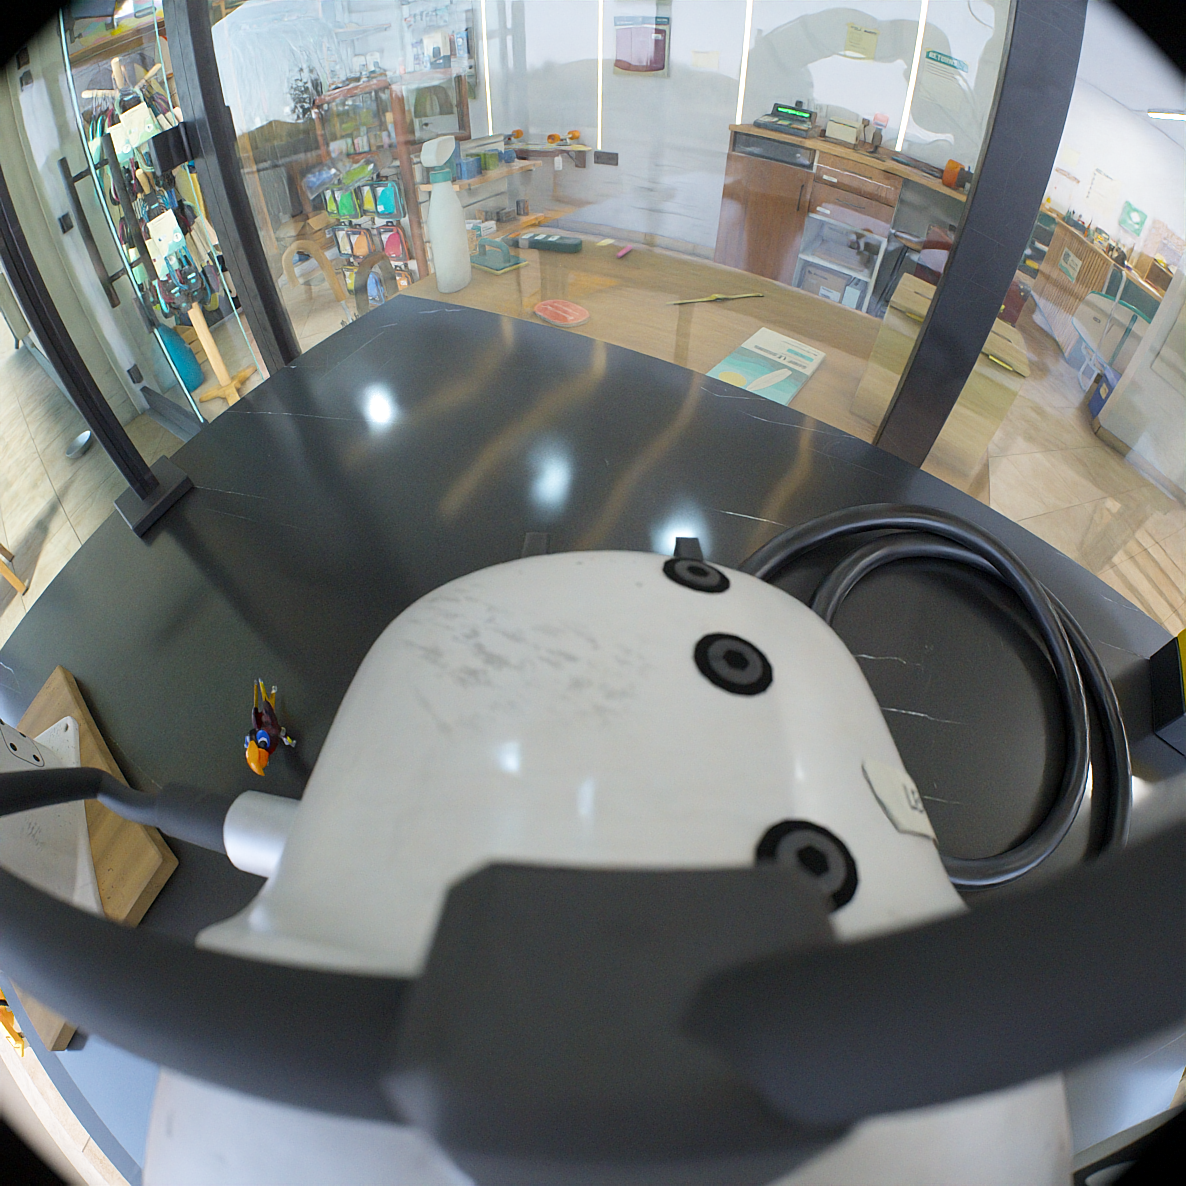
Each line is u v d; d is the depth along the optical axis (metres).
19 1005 0.097
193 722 0.215
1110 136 1.955
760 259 2.057
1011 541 0.286
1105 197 2.587
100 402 0.227
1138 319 1.641
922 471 0.321
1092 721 0.210
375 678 0.053
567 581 0.056
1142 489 1.727
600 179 2.576
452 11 1.805
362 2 1.759
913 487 0.310
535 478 0.306
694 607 0.052
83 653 0.233
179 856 0.176
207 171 0.541
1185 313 1.094
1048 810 0.185
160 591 0.260
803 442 0.331
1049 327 2.866
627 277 0.762
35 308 0.153
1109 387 1.862
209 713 0.218
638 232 2.764
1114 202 2.539
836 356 0.638
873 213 1.594
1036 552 0.282
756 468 0.314
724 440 0.329
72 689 0.207
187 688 0.225
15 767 0.127
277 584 0.263
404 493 0.301
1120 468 1.805
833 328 0.691
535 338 0.404
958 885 0.163
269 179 2.189
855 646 0.243
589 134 2.344
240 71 1.443
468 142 1.672
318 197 2.712
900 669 0.235
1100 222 2.867
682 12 1.484
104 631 0.243
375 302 2.118
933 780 0.202
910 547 0.264
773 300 0.734
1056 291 2.683
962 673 0.233
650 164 2.359
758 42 1.484
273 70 1.616
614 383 0.364
